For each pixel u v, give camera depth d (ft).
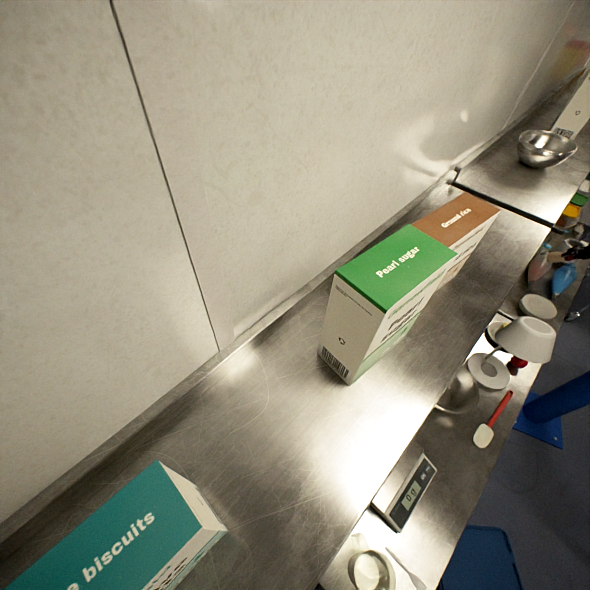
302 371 1.666
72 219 0.704
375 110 1.358
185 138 0.783
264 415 1.512
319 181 1.356
